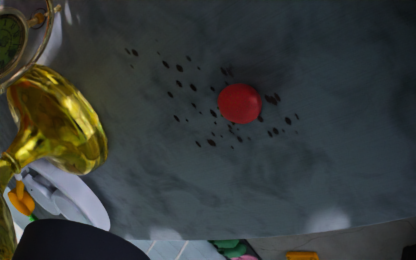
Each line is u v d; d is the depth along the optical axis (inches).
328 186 6.88
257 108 5.75
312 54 5.04
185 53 6.78
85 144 10.45
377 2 3.48
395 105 4.45
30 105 10.35
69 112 9.78
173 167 10.06
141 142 10.09
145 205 13.03
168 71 7.44
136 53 7.55
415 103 4.07
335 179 6.61
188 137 8.69
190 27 6.21
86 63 8.87
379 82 4.43
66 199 15.38
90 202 14.33
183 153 9.30
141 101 8.74
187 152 9.16
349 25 4.15
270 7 4.90
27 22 6.76
